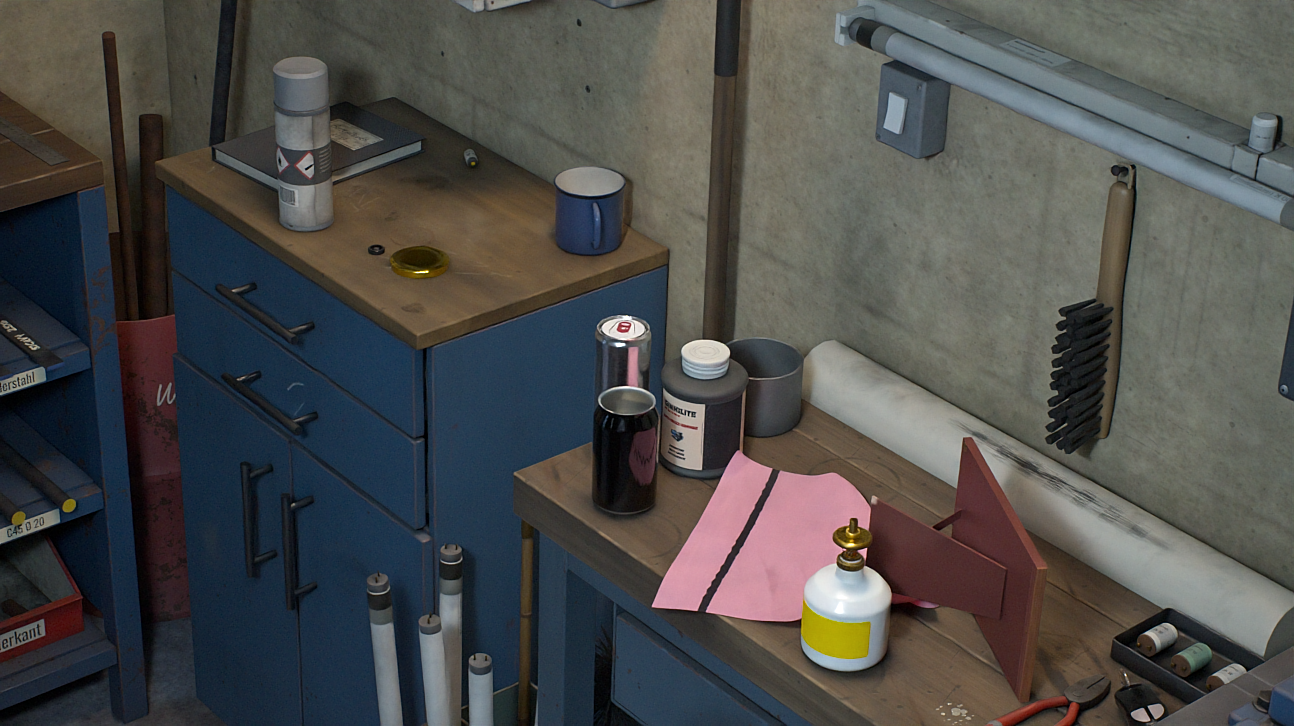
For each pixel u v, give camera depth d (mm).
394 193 3083
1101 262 2403
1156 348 2405
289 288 2973
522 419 2921
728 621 2324
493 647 3045
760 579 2383
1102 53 2350
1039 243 2488
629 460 2439
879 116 2558
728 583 2376
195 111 3828
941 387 2665
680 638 2432
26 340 3296
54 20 3698
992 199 2522
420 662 2988
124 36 3786
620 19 2920
